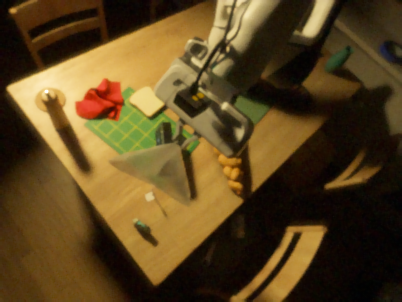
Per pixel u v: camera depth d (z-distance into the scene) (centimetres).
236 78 40.3
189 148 96.6
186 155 95.2
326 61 134.3
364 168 114.7
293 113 115.0
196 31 122.5
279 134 108.7
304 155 136.8
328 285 162.6
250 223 120.1
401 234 184.7
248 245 115.8
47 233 140.6
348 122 167.7
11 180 147.3
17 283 129.1
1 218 138.8
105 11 213.8
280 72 47.5
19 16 100.7
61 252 138.5
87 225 146.5
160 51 112.8
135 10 221.9
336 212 184.9
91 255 141.0
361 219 187.1
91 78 99.8
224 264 110.3
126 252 145.3
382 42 124.0
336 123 166.1
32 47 112.3
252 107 111.3
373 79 142.8
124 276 140.4
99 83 99.7
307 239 92.7
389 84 138.4
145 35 114.6
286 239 102.8
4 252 133.0
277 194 180.5
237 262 113.9
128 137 93.0
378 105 148.3
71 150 87.0
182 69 45.7
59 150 86.1
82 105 92.6
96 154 88.3
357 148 135.6
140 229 81.7
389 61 119.1
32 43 111.5
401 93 136.5
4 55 177.9
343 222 182.9
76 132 89.9
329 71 129.6
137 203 84.7
